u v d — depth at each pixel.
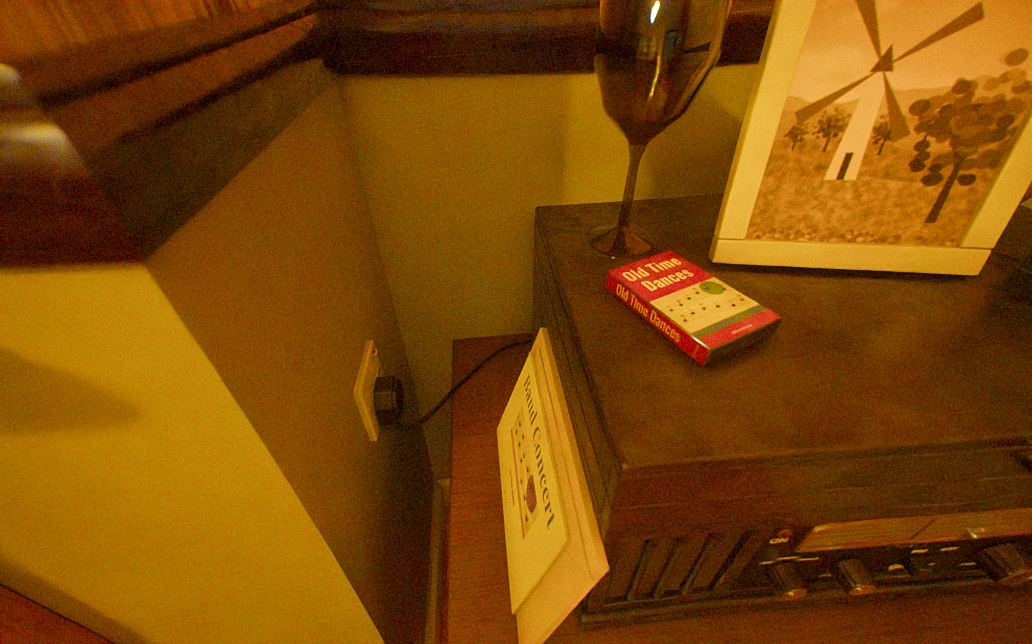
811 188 0.354
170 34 0.204
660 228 0.446
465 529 0.454
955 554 0.376
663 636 0.386
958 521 0.331
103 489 0.274
